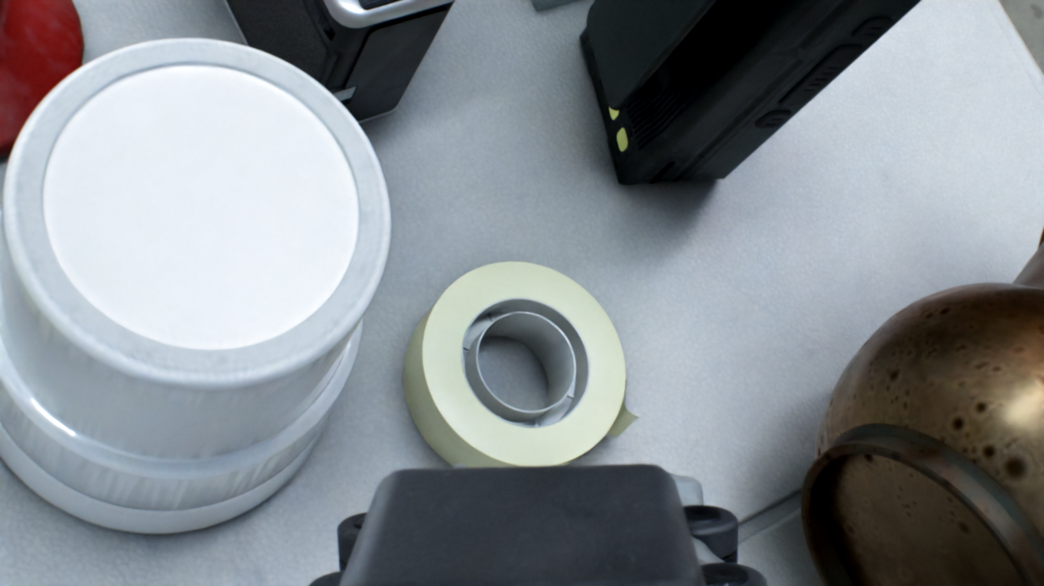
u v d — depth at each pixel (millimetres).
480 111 379
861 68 444
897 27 458
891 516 317
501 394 349
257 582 307
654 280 380
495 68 387
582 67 399
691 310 381
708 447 366
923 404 299
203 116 245
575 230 376
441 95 376
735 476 366
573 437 331
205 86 248
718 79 334
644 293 377
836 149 425
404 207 358
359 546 118
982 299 311
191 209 238
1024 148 460
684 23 320
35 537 291
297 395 255
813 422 383
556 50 397
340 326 240
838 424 325
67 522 295
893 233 421
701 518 215
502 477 135
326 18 308
